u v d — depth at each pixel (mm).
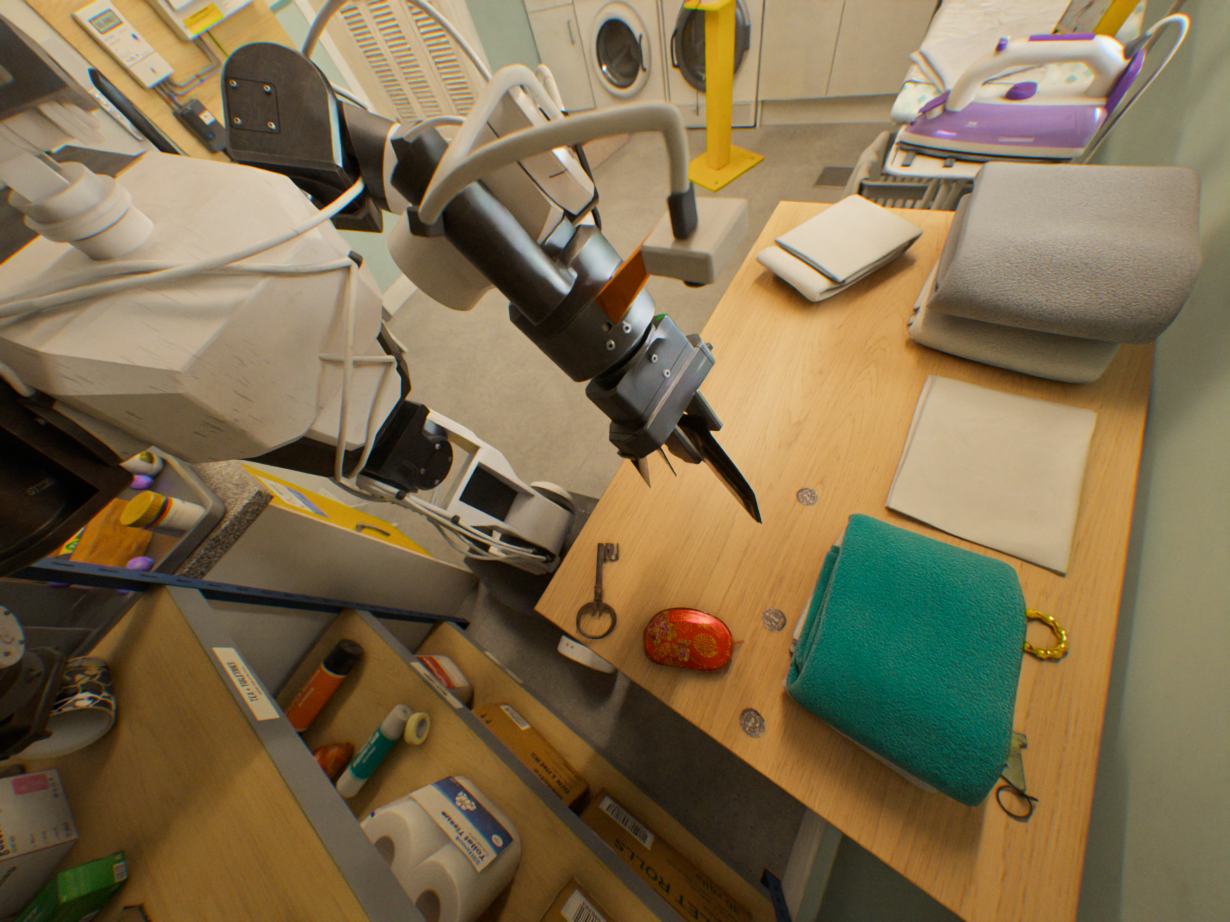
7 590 684
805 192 2097
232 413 332
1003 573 385
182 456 339
